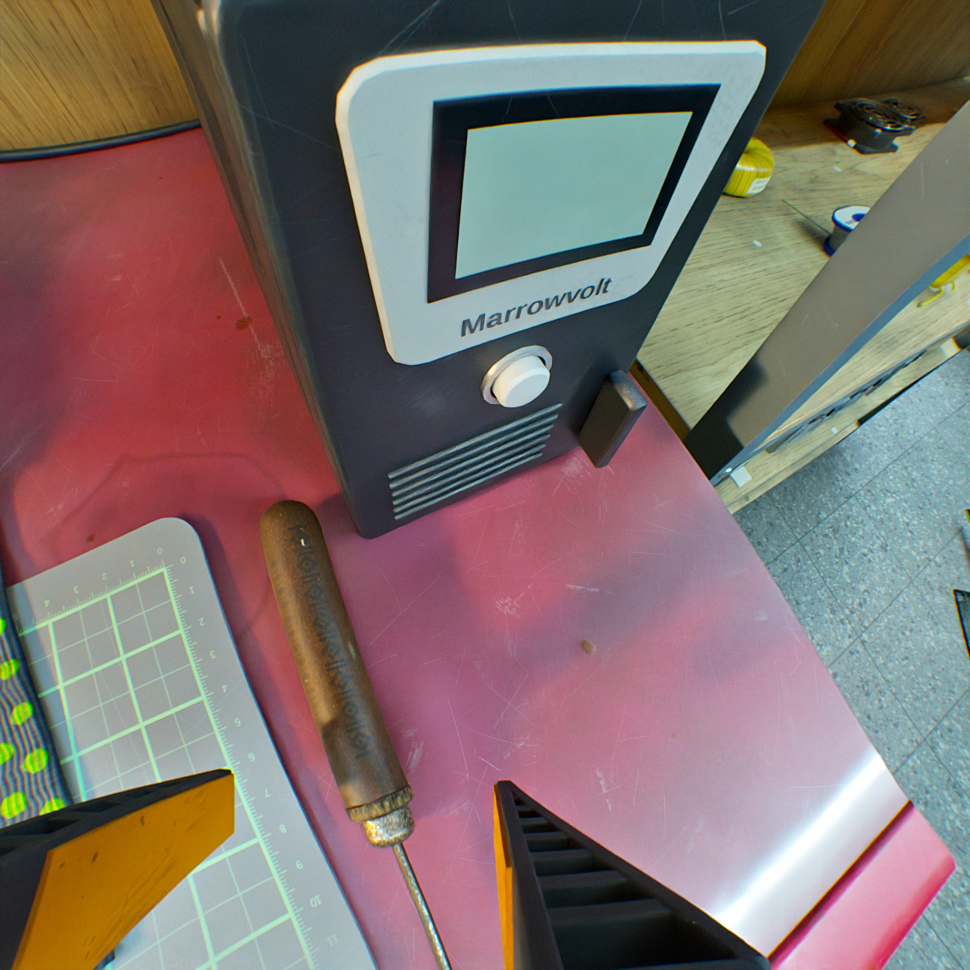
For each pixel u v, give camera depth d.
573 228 0.086
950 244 0.127
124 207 0.255
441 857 0.143
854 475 1.298
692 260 0.360
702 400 0.298
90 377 0.202
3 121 0.257
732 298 0.347
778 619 0.190
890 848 0.155
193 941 0.121
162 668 0.153
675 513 0.205
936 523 1.267
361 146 0.054
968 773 0.966
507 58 0.052
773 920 0.142
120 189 0.262
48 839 0.064
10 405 0.191
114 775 0.137
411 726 0.160
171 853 0.089
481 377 0.123
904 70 0.624
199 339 0.217
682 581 0.193
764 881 0.147
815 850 0.152
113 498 0.180
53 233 0.240
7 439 0.184
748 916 0.142
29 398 0.194
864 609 1.119
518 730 0.163
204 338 0.217
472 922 0.135
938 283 0.379
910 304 0.390
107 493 0.180
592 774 0.159
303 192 0.058
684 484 0.212
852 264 0.156
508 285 0.093
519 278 0.093
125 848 0.076
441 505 0.186
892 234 0.139
